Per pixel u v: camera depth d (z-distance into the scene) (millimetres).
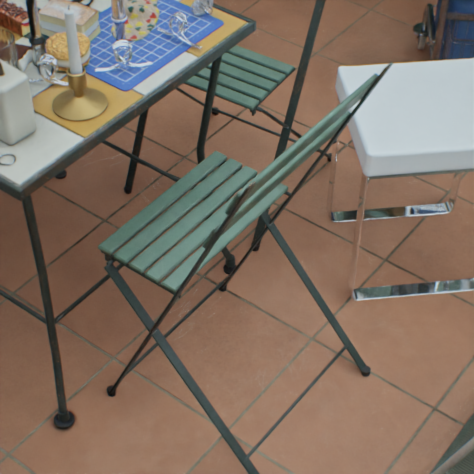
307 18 3398
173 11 2076
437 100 2290
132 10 2026
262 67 2413
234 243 2628
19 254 2586
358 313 2463
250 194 1641
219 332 2412
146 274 1926
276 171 1681
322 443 2194
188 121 2989
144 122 2677
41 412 2239
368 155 2161
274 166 1631
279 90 3106
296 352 2373
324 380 2316
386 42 3303
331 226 2680
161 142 2917
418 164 2189
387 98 2294
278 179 1784
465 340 2408
